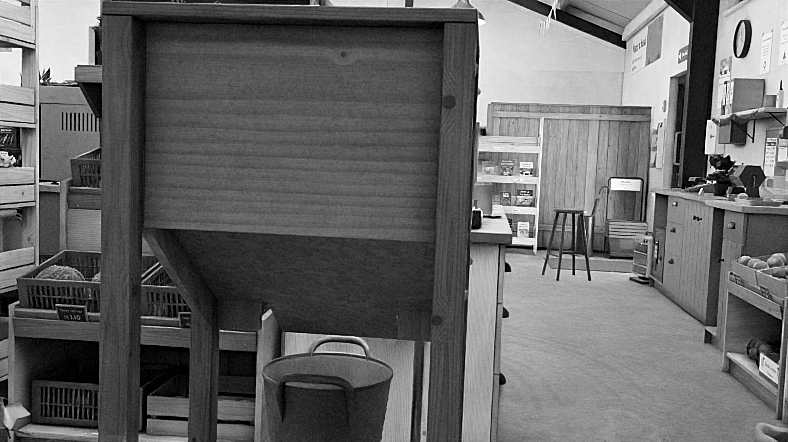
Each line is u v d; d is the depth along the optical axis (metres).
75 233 2.907
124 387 1.158
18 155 7.108
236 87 1.151
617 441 3.079
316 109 1.139
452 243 1.084
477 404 2.573
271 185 1.155
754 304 3.762
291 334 2.632
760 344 3.987
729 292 4.170
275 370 1.777
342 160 1.140
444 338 1.095
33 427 2.693
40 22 12.688
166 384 2.792
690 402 3.633
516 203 9.373
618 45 11.555
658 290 6.875
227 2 3.116
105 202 1.141
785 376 3.391
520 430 3.156
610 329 5.162
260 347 2.523
